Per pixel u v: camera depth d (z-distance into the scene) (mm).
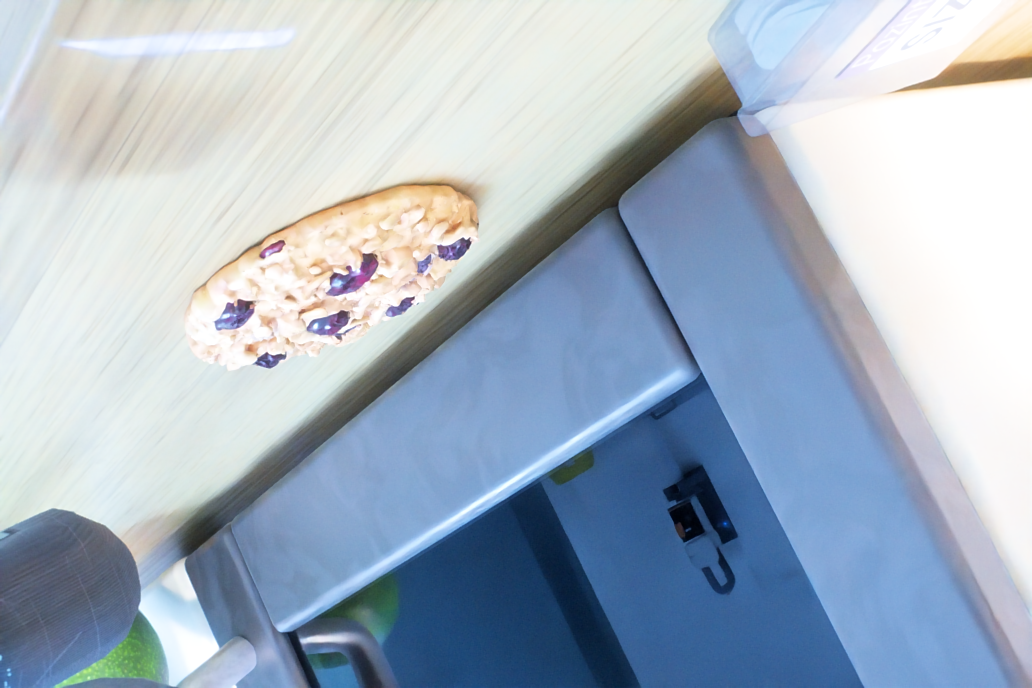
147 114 199
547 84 265
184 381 340
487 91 254
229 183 238
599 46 258
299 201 262
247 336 289
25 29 168
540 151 301
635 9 249
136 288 264
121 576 187
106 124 196
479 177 299
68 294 250
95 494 409
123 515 456
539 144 296
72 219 221
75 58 175
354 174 262
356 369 415
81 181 210
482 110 262
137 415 349
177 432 385
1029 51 432
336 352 384
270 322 291
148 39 180
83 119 192
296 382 395
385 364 427
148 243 246
